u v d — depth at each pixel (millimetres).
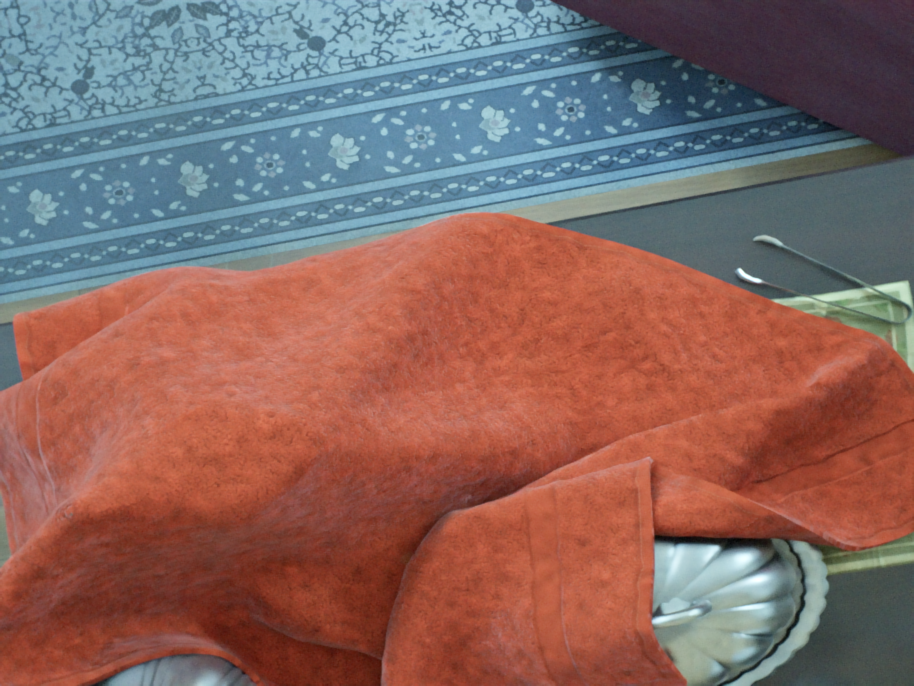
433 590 906
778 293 971
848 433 955
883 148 1705
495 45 1710
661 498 894
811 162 1704
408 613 907
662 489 902
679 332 952
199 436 839
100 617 893
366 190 1699
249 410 844
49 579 839
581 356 959
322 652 951
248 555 910
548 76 1707
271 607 927
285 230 1696
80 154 1703
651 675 868
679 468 923
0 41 1713
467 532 903
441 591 906
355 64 1709
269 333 921
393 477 886
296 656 951
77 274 1693
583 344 959
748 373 957
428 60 1709
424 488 909
